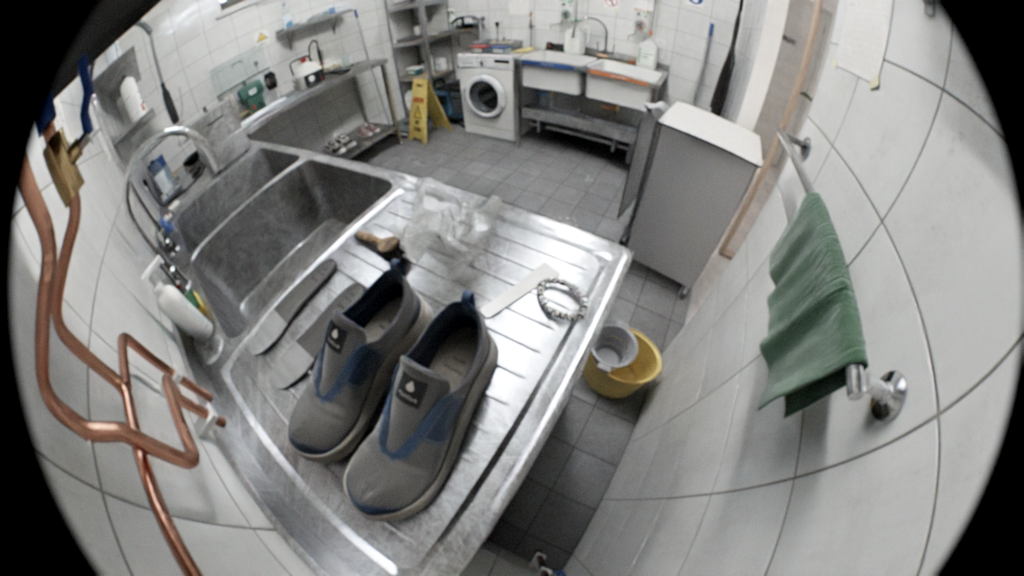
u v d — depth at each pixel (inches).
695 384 28.59
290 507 10.84
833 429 7.35
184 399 8.48
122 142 20.19
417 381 11.62
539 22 83.89
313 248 38.45
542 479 41.97
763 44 33.10
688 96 79.49
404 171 95.60
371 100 108.01
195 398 11.83
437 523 11.71
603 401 49.57
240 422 13.55
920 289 4.31
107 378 3.54
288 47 64.19
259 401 14.86
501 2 82.46
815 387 8.11
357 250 22.87
